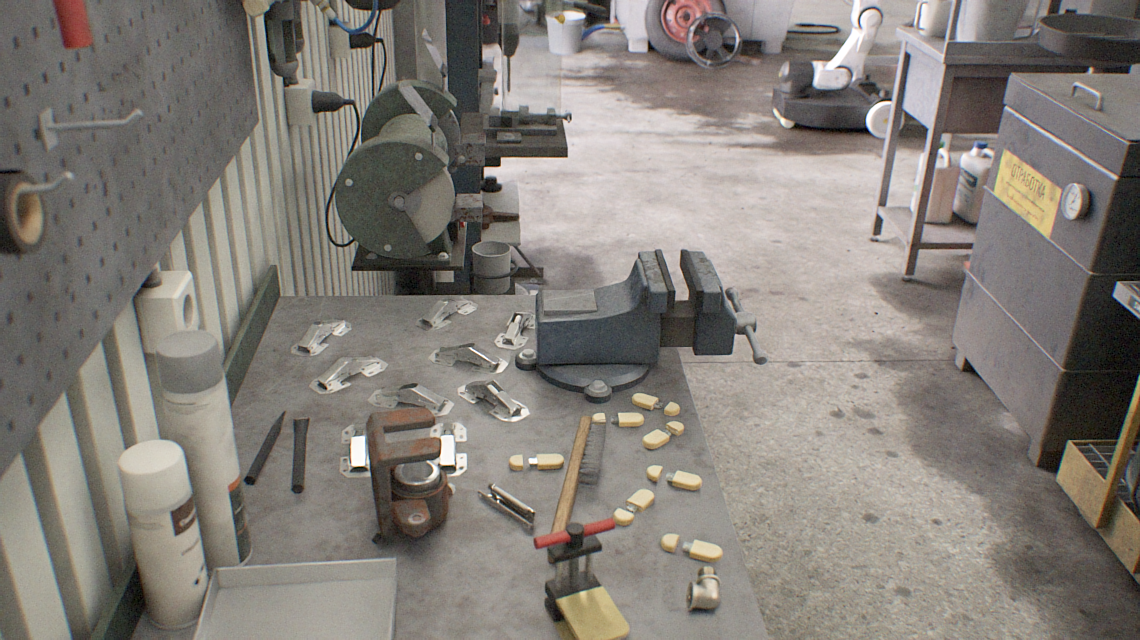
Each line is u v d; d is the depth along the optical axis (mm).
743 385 3309
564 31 7257
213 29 1375
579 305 1541
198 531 1074
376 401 1496
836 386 3318
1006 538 2656
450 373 1575
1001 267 3100
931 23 3872
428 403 1475
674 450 1407
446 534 1237
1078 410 2822
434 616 1115
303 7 2135
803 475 2879
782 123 5869
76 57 932
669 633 1101
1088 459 2736
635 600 1144
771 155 5421
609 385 1530
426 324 1716
